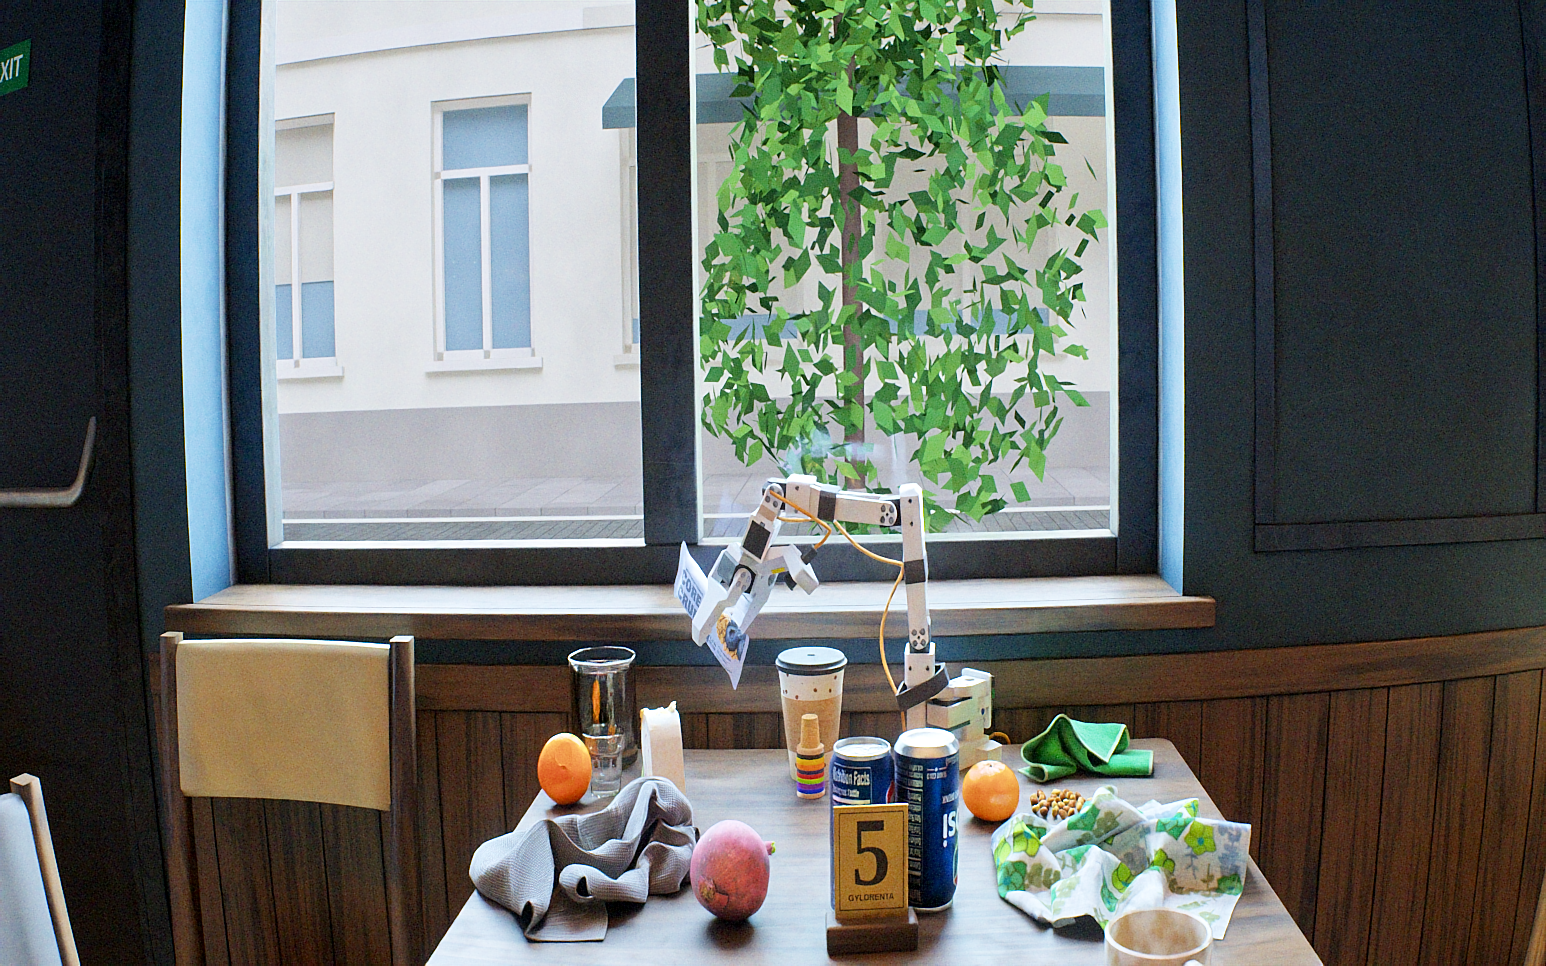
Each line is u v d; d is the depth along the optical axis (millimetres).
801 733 1445
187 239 1699
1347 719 1631
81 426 1926
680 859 1199
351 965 1738
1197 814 1255
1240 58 1581
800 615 1635
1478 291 1581
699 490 1836
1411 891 1643
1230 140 1590
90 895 1991
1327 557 1621
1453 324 1587
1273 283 1594
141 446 1704
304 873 1732
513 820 1706
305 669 1624
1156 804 1347
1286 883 1652
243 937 1747
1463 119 1565
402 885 1586
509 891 1157
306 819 1725
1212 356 1611
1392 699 1625
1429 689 1621
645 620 1647
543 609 1675
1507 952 1641
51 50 1884
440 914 1723
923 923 1125
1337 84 1574
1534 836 1626
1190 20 1581
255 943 1746
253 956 1748
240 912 1744
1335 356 1601
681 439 1809
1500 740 1619
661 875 1198
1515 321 1580
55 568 1949
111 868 1983
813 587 1486
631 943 1100
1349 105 1575
